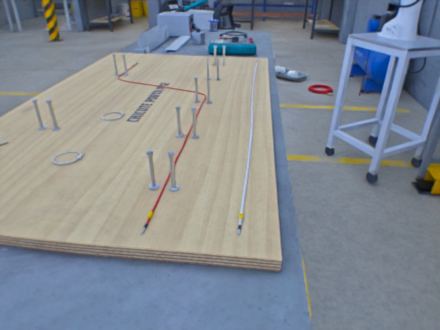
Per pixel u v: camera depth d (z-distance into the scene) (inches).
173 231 14.37
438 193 74.21
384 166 85.60
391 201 72.52
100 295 12.34
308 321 11.49
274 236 14.16
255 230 14.47
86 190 17.02
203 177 18.16
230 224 14.79
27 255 13.98
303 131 104.07
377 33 77.25
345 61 77.37
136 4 346.03
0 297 12.07
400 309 48.88
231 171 18.74
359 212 69.10
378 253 59.03
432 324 46.49
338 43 232.74
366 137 100.54
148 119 25.24
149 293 12.44
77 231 14.35
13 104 122.69
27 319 11.33
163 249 13.46
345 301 50.34
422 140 80.84
